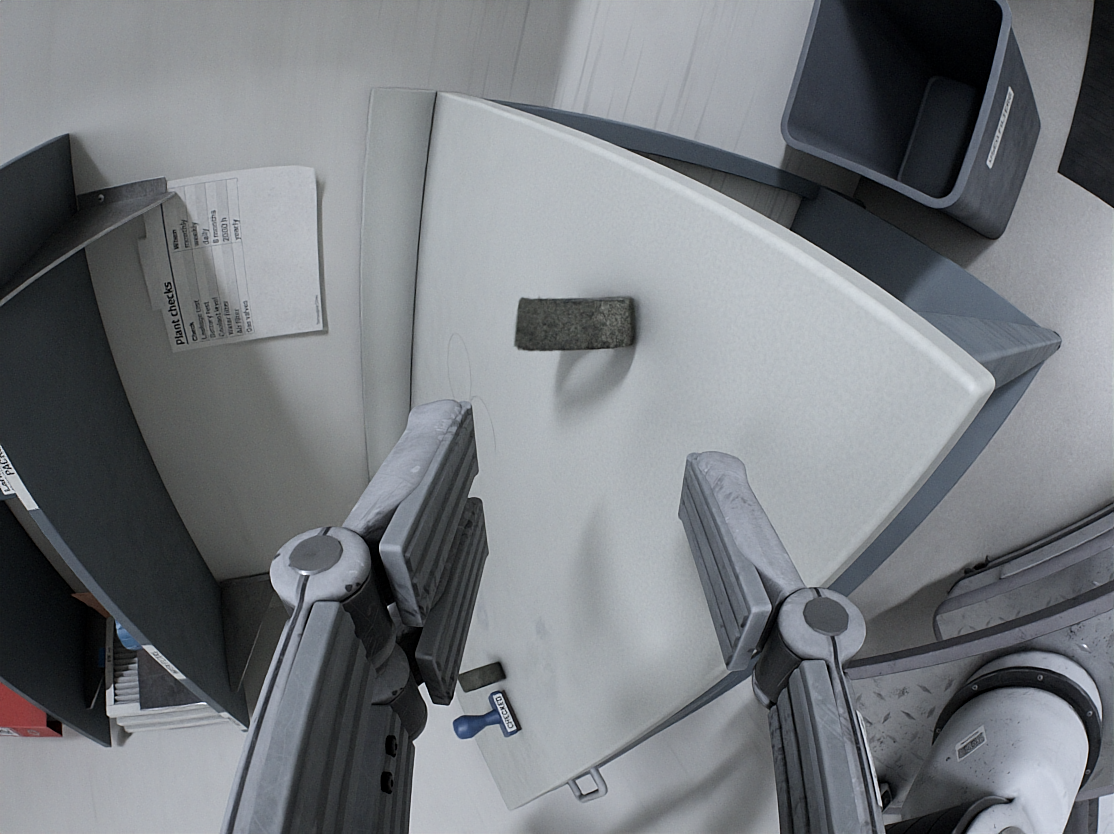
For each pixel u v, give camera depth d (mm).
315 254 491
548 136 251
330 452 696
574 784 542
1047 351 360
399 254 530
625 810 714
